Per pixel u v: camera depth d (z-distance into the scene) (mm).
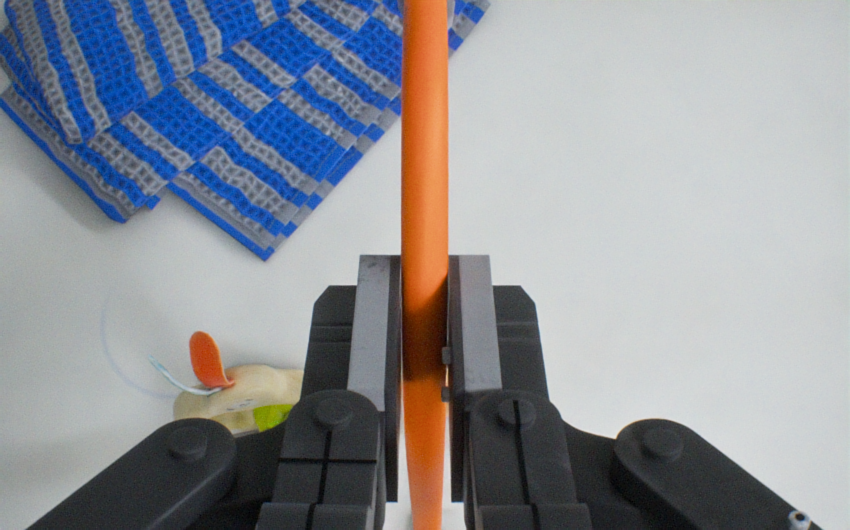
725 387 537
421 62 169
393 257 173
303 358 544
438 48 171
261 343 546
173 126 552
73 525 122
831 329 544
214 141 556
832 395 535
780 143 572
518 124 576
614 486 135
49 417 537
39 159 575
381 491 144
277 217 558
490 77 584
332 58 577
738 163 569
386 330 156
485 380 146
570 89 582
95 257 559
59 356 545
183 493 127
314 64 568
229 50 561
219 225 557
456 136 575
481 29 592
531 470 130
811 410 533
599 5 596
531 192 566
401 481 527
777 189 565
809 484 523
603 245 558
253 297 553
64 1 563
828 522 518
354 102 575
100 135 551
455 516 522
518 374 154
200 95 556
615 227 560
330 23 564
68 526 122
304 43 563
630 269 554
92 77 540
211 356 434
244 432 534
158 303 552
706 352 542
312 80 575
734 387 537
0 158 575
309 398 142
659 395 536
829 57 586
